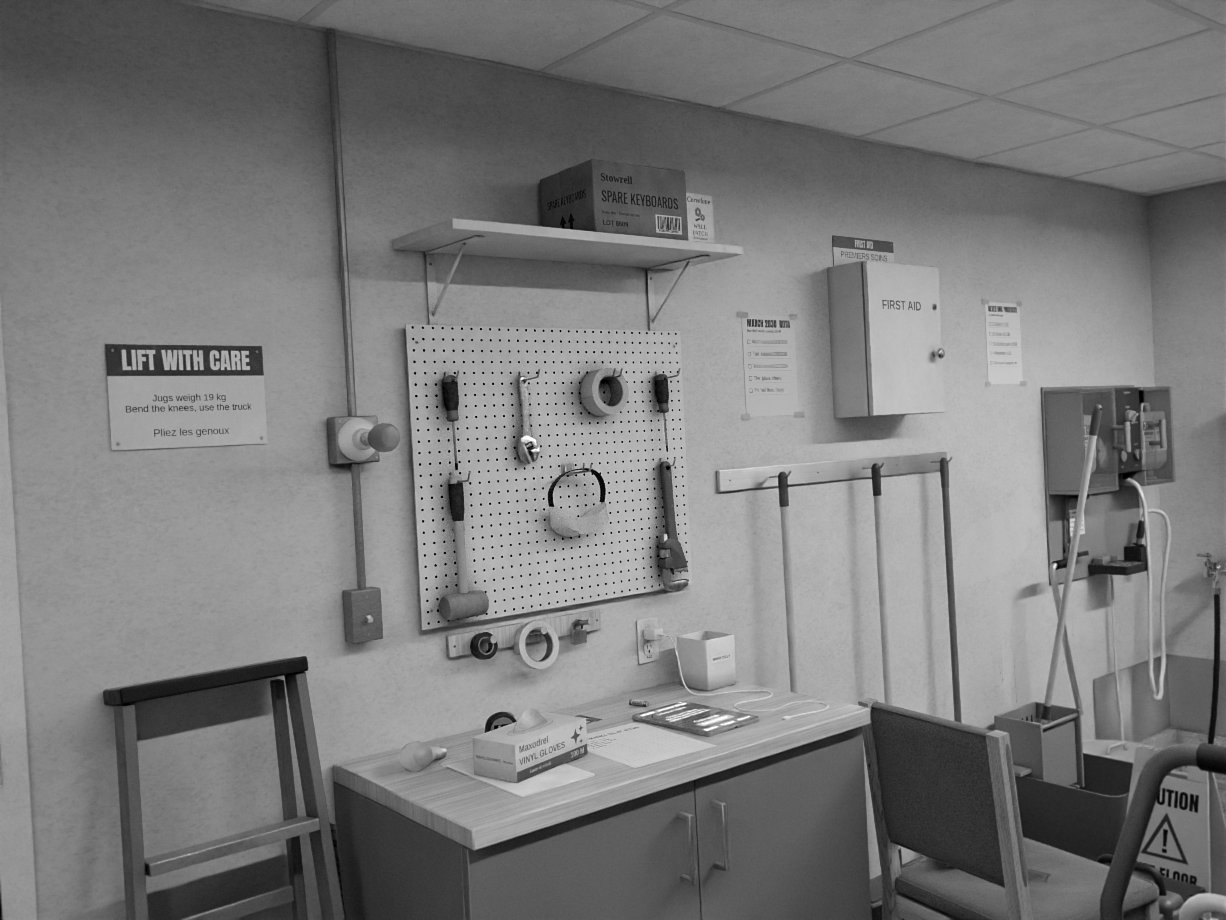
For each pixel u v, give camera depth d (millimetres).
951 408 3759
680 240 2637
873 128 3361
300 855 2224
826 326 3362
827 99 3037
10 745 1954
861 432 3458
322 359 2342
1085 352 4320
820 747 2494
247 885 2224
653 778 2152
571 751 2256
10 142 1981
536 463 2653
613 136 2850
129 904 1946
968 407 3822
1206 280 4492
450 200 2544
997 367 3934
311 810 2168
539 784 2112
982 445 3871
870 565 3474
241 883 2217
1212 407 4499
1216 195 4447
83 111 2057
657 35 2483
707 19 2401
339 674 2354
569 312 2752
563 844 2044
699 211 2789
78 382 2043
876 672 3484
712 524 3048
